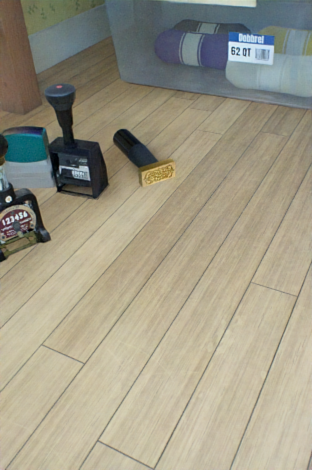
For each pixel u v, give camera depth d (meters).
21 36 0.916
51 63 1.212
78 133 0.899
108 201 0.710
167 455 0.400
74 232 0.654
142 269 0.586
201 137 0.859
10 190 0.579
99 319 0.525
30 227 0.619
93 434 0.418
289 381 0.450
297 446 0.400
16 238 0.647
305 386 0.445
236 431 0.414
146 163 0.742
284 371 0.459
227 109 0.950
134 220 0.668
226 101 0.982
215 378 0.457
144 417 0.429
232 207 0.681
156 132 0.885
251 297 0.539
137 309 0.534
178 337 0.499
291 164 0.768
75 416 0.433
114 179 0.759
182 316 0.522
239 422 0.420
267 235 0.626
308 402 0.432
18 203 0.596
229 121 0.906
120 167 0.789
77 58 1.258
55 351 0.493
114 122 0.930
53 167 0.709
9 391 0.458
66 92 0.620
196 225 0.652
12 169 0.745
